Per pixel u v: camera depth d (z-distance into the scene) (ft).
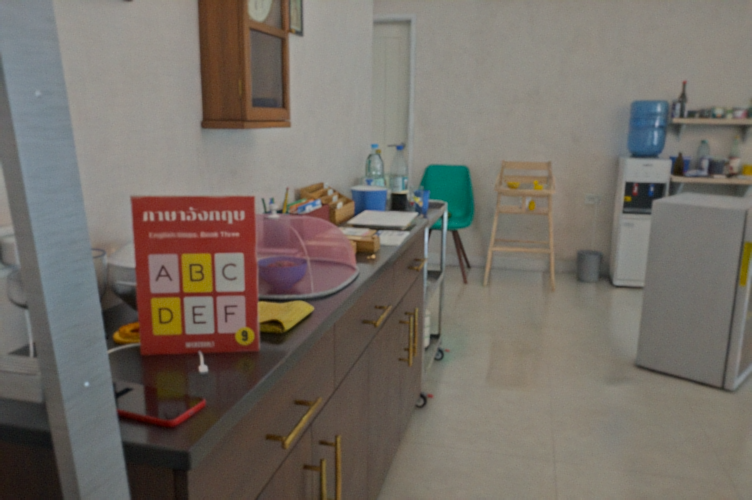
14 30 1.530
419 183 17.425
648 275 10.182
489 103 16.562
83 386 1.818
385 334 5.998
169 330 3.357
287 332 3.744
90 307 1.835
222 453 2.771
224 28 5.037
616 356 11.023
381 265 5.484
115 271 3.794
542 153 16.497
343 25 8.884
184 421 2.641
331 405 4.375
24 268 1.649
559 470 7.419
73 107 3.766
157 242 3.254
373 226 7.301
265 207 6.245
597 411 8.933
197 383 3.017
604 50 15.661
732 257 9.298
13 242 3.168
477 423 8.537
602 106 15.928
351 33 9.289
